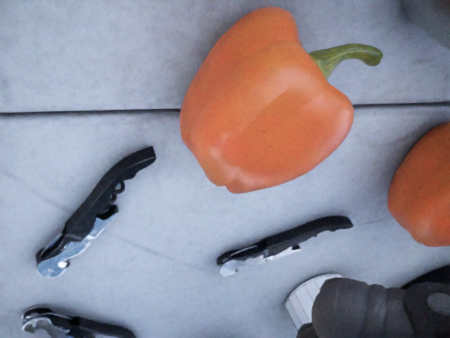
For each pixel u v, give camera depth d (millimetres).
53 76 249
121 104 274
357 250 475
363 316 91
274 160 234
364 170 390
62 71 249
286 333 551
